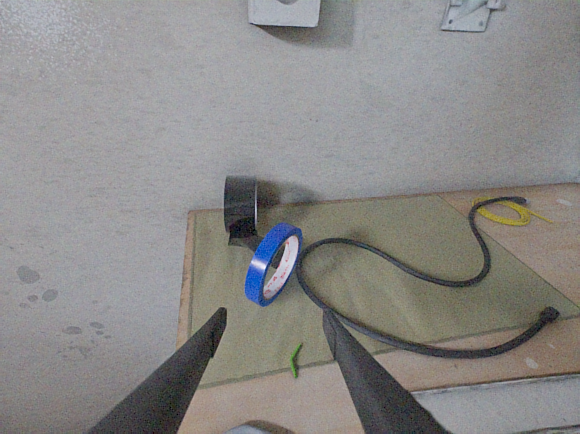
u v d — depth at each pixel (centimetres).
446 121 53.5
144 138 44.2
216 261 41.8
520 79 52.0
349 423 26.0
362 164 54.7
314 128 49.0
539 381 29.6
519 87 52.8
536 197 62.2
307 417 26.2
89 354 66.9
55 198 46.3
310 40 41.8
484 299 38.3
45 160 43.1
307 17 36.2
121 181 47.1
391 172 57.1
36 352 63.2
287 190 54.4
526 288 40.3
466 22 44.5
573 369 31.1
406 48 45.1
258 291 30.6
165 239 54.6
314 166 52.8
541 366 31.2
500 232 51.1
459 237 49.2
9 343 60.3
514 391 28.8
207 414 26.1
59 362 66.4
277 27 40.1
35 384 68.6
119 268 56.0
